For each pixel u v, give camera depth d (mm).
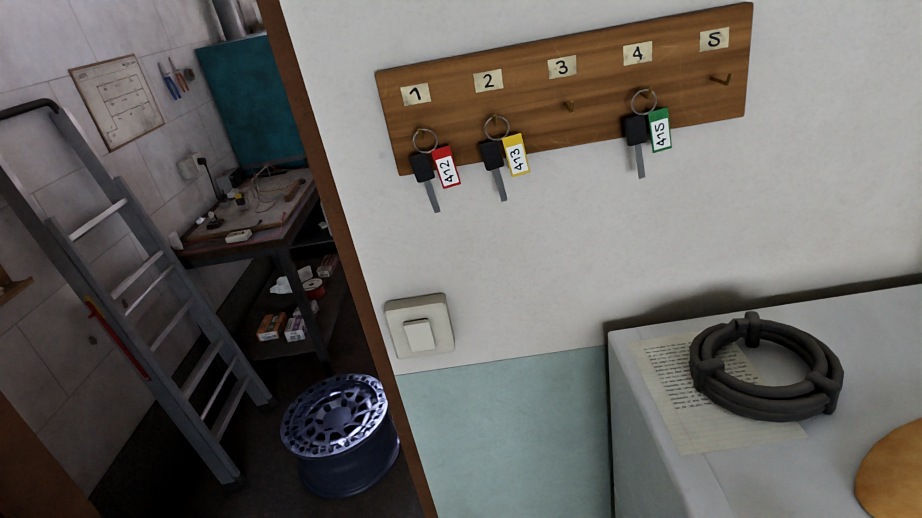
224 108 2868
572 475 866
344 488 1925
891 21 533
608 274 678
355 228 642
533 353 741
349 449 1846
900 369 543
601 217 639
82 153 1784
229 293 2696
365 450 1920
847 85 564
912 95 570
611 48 530
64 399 1598
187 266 2168
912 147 599
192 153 2531
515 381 764
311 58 546
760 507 442
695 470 484
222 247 2123
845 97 571
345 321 2986
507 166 606
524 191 621
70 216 1739
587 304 701
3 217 1492
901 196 629
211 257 2131
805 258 670
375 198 623
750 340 603
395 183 614
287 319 2653
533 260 667
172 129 2419
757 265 674
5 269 1472
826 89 566
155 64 2364
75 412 1631
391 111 559
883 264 676
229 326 2628
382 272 673
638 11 527
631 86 549
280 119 2901
